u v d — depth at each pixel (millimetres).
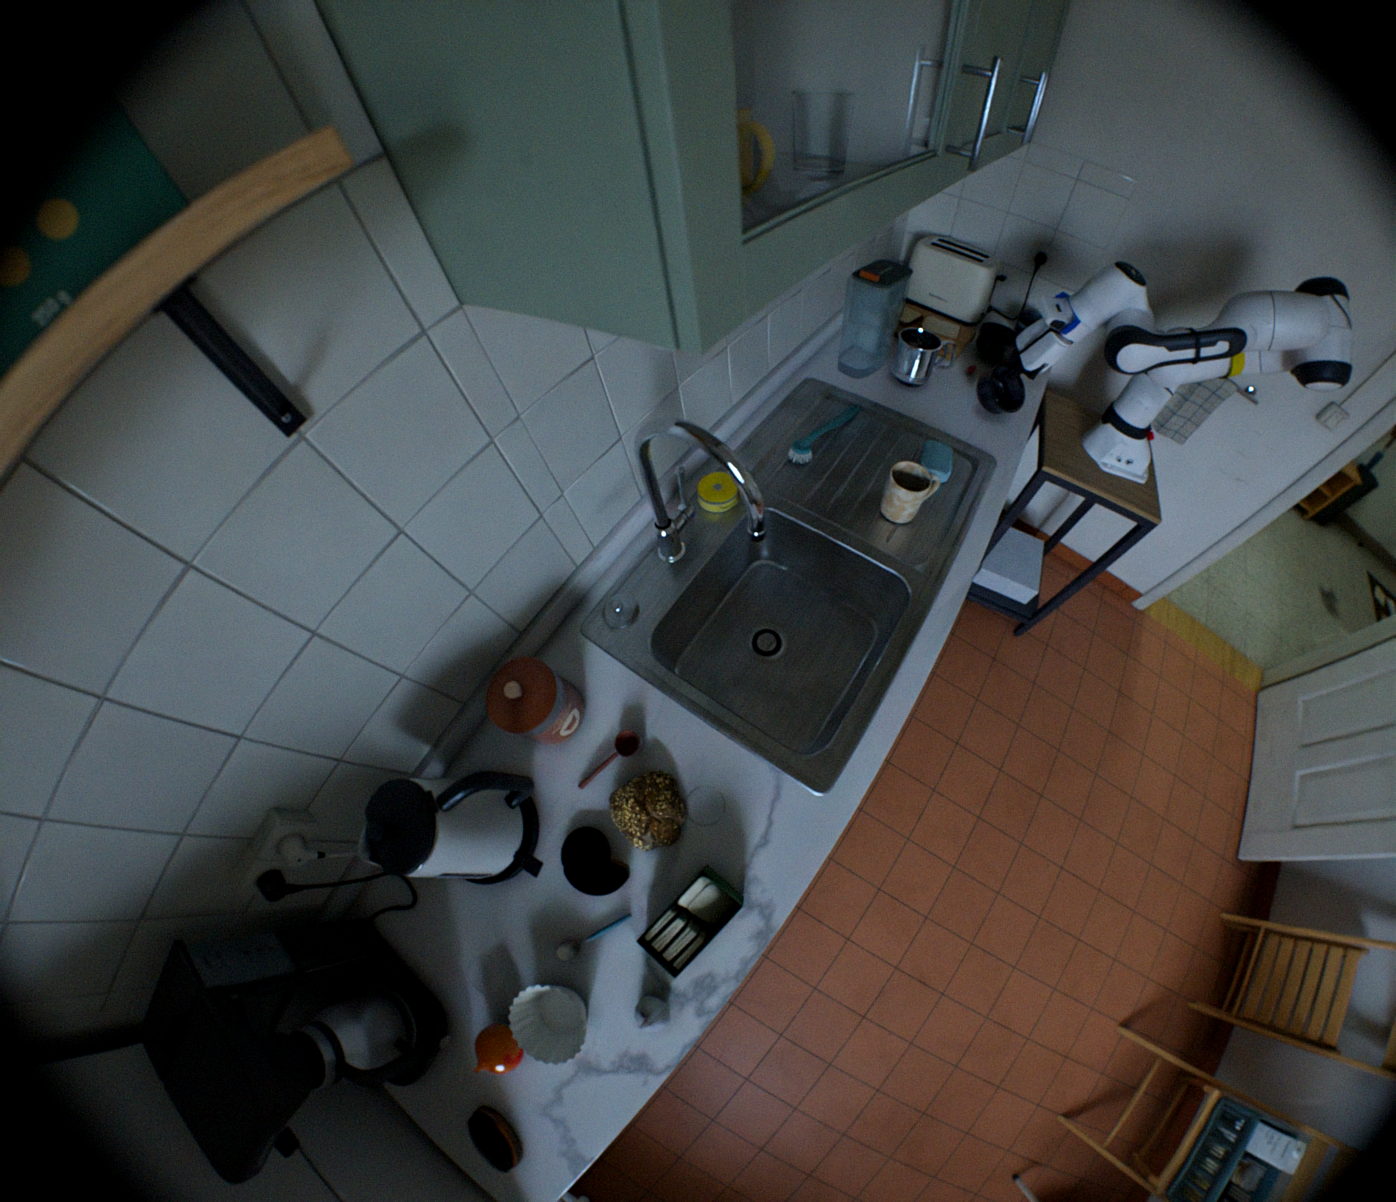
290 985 348
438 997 514
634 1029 497
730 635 911
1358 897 647
